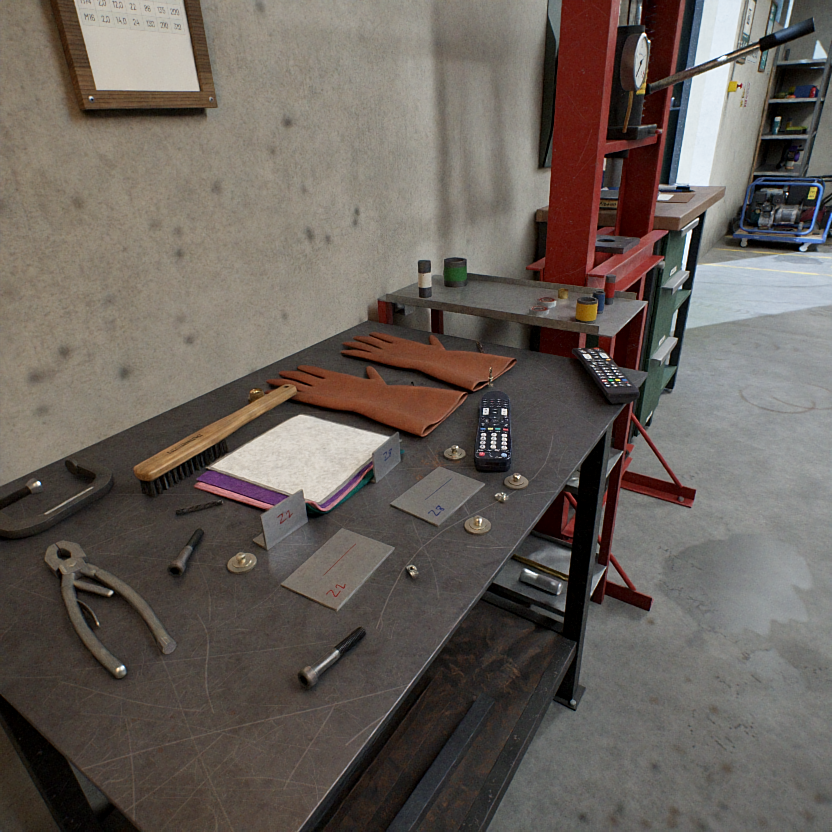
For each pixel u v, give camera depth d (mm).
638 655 1472
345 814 962
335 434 831
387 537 639
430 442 821
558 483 721
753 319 3730
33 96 715
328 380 1006
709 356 3205
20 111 707
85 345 836
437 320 1542
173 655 506
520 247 1992
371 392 960
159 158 865
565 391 955
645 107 1635
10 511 705
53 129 741
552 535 1686
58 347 806
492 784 1006
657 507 2013
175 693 472
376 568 594
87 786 1012
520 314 1150
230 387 1013
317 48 1065
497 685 1179
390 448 747
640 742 1270
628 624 1562
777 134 6713
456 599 554
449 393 923
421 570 591
